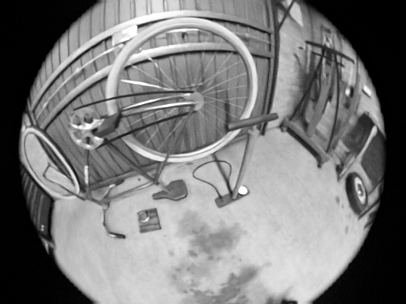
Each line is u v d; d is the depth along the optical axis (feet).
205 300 0.874
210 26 0.755
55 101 0.778
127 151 2.601
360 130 1.200
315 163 2.797
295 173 2.699
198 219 2.219
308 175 2.555
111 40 0.863
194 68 1.940
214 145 2.089
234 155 3.412
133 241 1.790
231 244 1.772
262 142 3.726
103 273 0.893
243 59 1.182
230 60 2.003
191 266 1.489
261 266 1.298
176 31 1.201
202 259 1.596
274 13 0.892
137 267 1.340
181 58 1.710
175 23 0.639
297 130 3.322
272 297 0.605
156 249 1.726
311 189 2.225
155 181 2.087
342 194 1.658
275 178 2.706
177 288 1.094
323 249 0.926
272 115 1.126
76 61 0.668
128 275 1.123
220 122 3.120
